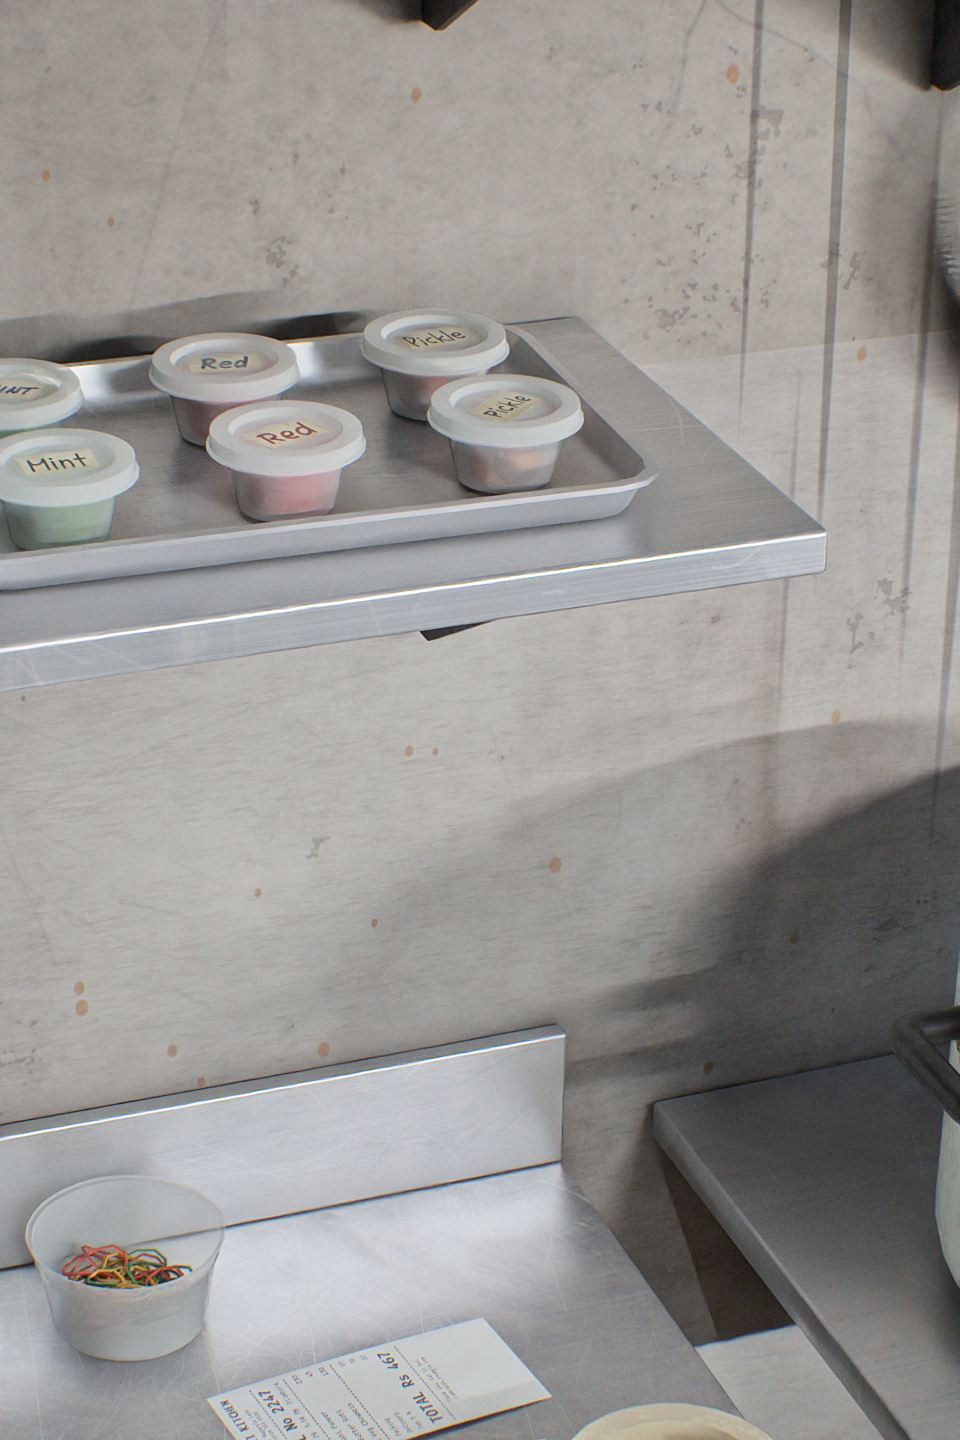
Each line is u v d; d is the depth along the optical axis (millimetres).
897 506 1742
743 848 1799
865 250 1670
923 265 1686
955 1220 1634
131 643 1310
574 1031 1810
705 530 1401
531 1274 1735
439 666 1684
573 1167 1849
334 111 1539
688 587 1391
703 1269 1915
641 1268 1898
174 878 1681
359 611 1340
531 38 1558
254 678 1650
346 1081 1753
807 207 1648
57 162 1502
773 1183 1776
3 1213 1712
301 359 1531
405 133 1556
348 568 1360
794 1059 1873
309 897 1714
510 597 1362
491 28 1549
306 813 1693
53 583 1336
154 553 1341
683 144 1610
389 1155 1783
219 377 1440
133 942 1688
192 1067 1732
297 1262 1740
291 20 1513
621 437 1437
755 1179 1779
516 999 1787
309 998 1740
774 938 1832
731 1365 1955
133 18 1486
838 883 1832
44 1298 1706
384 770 1698
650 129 1600
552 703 1717
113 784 1646
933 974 1883
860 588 1755
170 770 1654
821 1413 1998
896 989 1878
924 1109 1841
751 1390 1969
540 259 1609
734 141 1619
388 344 1479
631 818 1765
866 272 1676
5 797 1628
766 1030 1857
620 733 1740
